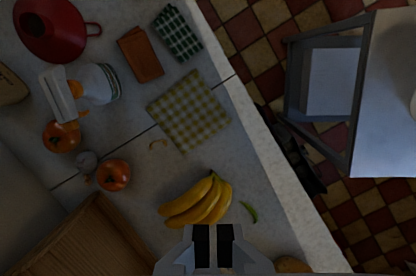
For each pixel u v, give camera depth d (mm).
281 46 1311
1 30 556
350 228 1618
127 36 550
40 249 473
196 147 635
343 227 1616
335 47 1174
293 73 1202
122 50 547
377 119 643
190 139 618
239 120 618
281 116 1314
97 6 544
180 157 641
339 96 1135
